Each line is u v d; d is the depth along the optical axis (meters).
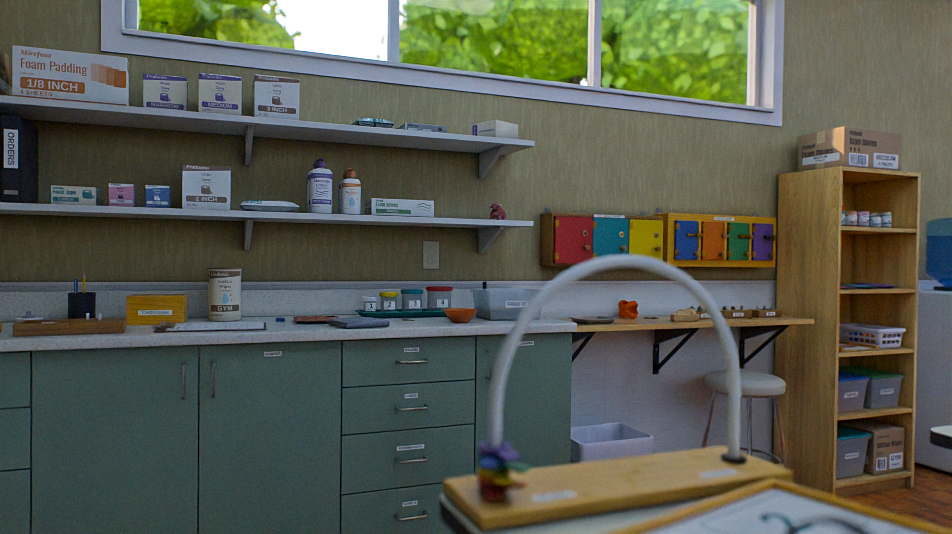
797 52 3.516
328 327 2.153
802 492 1.076
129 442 1.895
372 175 2.685
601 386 3.098
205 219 2.422
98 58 2.107
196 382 1.958
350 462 2.132
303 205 2.586
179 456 1.945
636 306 3.059
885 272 3.477
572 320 2.864
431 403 2.230
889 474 3.306
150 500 1.919
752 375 3.087
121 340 1.858
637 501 1.043
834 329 3.140
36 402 1.809
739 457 1.214
